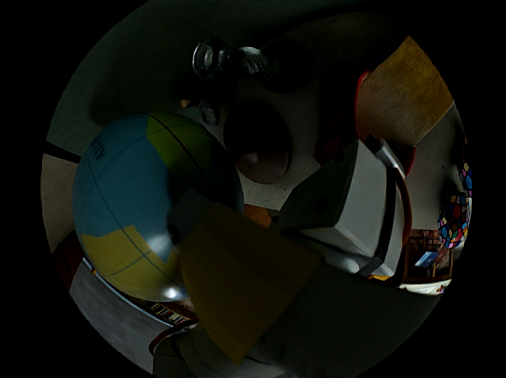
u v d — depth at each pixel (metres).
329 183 0.058
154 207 0.061
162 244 0.061
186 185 0.078
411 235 0.648
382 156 0.054
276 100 0.183
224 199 0.105
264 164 0.246
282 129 0.198
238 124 0.234
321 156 0.129
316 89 0.136
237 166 0.317
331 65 0.101
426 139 0.057
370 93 0.074
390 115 0.071
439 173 0.051
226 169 0.119
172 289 0.067
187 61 0.113
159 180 0.065
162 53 0.070
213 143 0.118
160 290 0.061
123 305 0.801
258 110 0.198
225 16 0.051
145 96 0.133
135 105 0.134
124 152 0.054
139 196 0.056
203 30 0.064
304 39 0.093
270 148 0.220
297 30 0.086
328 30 0.064
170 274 0.064
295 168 0.236
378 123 0.088
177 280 0.069
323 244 0.054
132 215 0.052
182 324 0.058
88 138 0.083
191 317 1.227
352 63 0.082
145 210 0.057
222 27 0.070
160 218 0.062
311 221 0.051
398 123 0.068
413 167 0.089
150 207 0.059
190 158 0.085
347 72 0.094
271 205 0.347
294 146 0.212
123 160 0.053
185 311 1.273
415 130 0.053
